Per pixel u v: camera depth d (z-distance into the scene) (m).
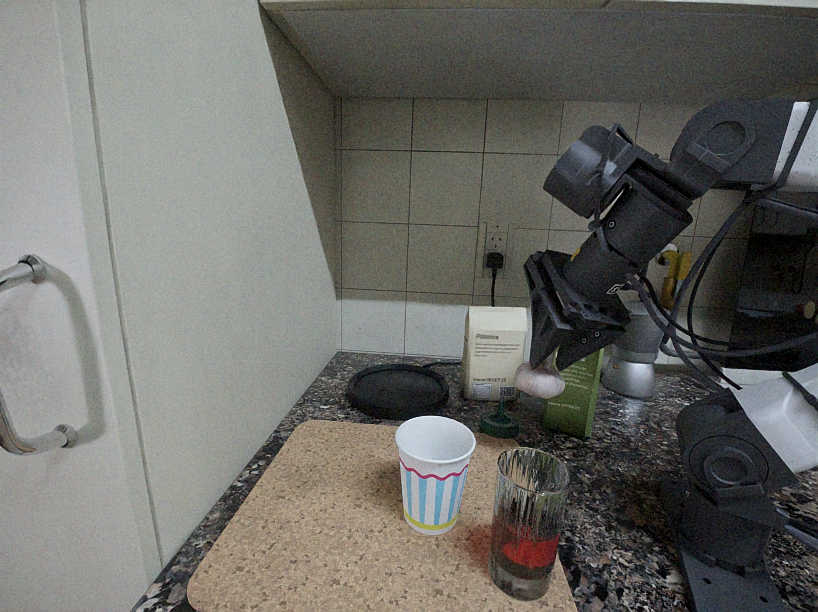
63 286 0.239
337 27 0.463
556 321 0.359
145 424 0.287
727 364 0.759
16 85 0.212
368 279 0.821
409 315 0.832
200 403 0.357
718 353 0.365
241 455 0.442
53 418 0.265
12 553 0.303
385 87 0.670
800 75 0.523
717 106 0.261
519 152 0.734
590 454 0.494
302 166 0.586
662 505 0.403
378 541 0.344
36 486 0.282
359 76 0.623
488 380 0.628
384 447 0.491
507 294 0.801
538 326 0.409
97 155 0.235
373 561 0.323
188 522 0.346
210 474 0.379
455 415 0.586
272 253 0.498
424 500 0.340
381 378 0.677
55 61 0.207
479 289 0.804
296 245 0.581
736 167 0.262
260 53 0.431
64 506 0.284
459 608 0.284
